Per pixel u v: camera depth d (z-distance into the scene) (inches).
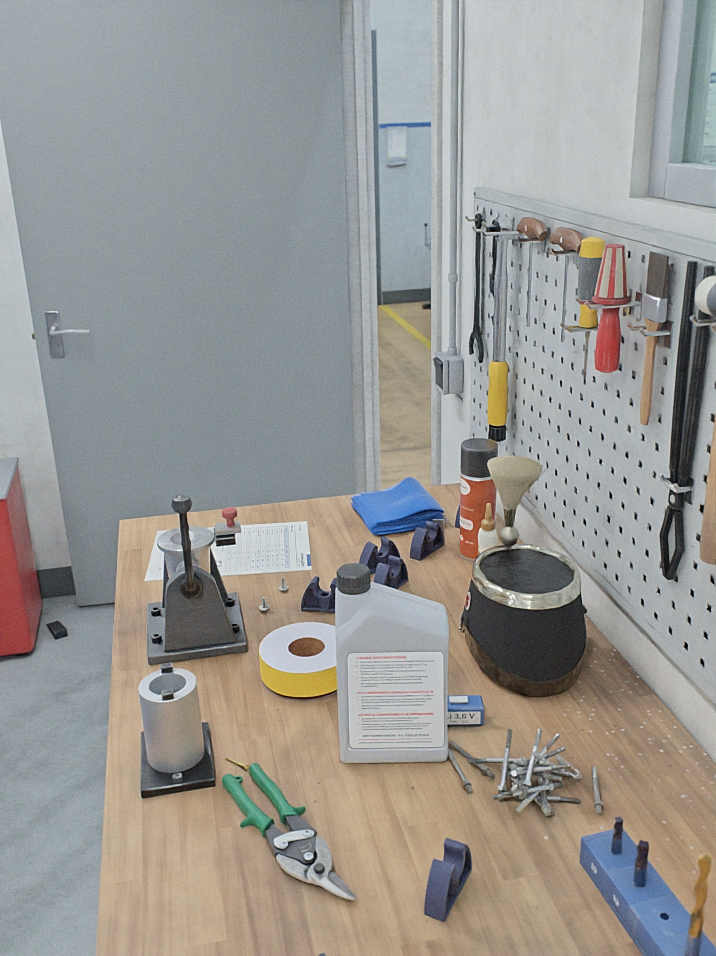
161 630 58.18
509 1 61.94
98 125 111.74
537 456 63.62
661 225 46.28
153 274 119.06
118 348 121.67
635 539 50.92
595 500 55.35
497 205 66.03
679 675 49.19
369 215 122.90
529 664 50.97
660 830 42.06
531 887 39.27
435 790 44.93
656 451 47.68
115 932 37.77
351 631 43.94
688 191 45.40
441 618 44.11
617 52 48.74
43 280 117.03
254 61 112.15
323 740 48.70
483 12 66.73
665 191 47.43
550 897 38.75
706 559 41.30
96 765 101.88
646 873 37.27
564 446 58.97
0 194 116.53
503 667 51.53
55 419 123.60
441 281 83.47
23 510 126.14
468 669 54.32
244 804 43.41
